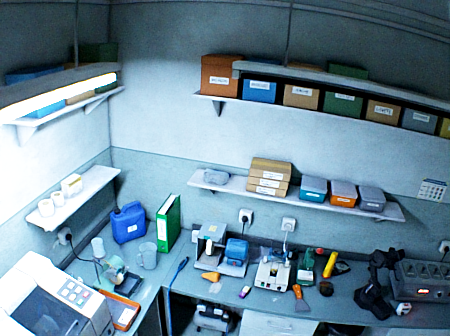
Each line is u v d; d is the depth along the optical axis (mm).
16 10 1061
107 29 1827
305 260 1898
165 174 2174
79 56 1514
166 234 1974
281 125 1834
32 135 1380
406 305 1540
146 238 2171
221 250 2076
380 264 1440
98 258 1557
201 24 1700
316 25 1547
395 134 1667
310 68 1442
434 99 993
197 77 1840
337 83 1074
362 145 1751
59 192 1542
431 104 996
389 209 1739
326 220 2011
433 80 1471
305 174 1920
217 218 2215
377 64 1540
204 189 2144
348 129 1737
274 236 2161
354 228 1982
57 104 1252
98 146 2033
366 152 1761
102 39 1804
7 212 1260
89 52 1490
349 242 2034
